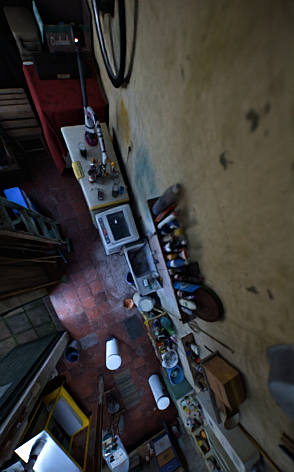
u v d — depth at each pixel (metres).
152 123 1.009
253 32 0.429
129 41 0.935
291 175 0.460
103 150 1.333
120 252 2.480
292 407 0.565
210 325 1.230
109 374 2.886
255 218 0.603
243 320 0.863
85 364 2.731
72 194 2.386
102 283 2.668
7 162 1.735
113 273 2.707
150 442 3.094
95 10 0.985
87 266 2.564
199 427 2.637
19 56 1.349
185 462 2.900
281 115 0.435
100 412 2.093
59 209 2.355
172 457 2.704
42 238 1.741
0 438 0.958
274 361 0.687
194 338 1.651
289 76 0.396
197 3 0.531
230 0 0.450
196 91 0.647
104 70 1.401
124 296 2.812
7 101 1.490
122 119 1.410
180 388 2.522
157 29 0.719
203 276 1.080
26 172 2.133
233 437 1.321
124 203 1.836
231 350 1.078
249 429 1.232
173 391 2.512
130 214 1.727
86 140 1.560
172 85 0.751
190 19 0.570
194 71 0.624
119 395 2.995
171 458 2.696
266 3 0.389
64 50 1.382
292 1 0.353
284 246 0.543
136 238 1.778
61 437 2.634
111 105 1.533
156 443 2.981
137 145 1.314
